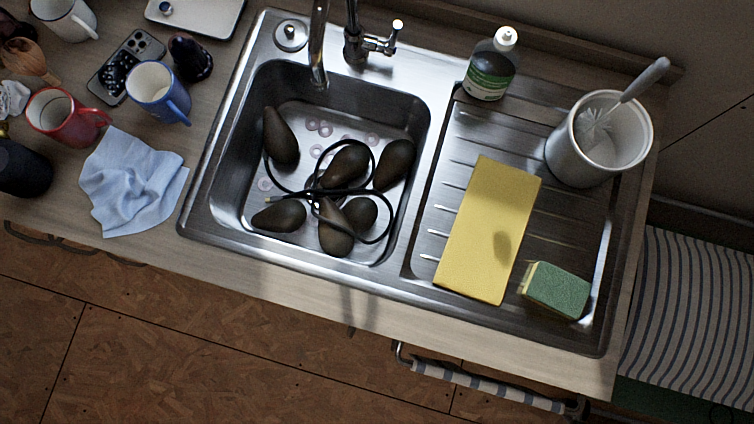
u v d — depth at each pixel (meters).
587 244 0.903
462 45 0.973
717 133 1.116
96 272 1.753
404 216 0.904
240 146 0.981
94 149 0.925
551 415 1.673
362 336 1.719
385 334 0.865
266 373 1.692
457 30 0.980
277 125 1.025
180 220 0.896
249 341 1.712
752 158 1.173
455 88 0.953
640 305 1.332
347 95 1.023
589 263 0.896
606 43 0.935
